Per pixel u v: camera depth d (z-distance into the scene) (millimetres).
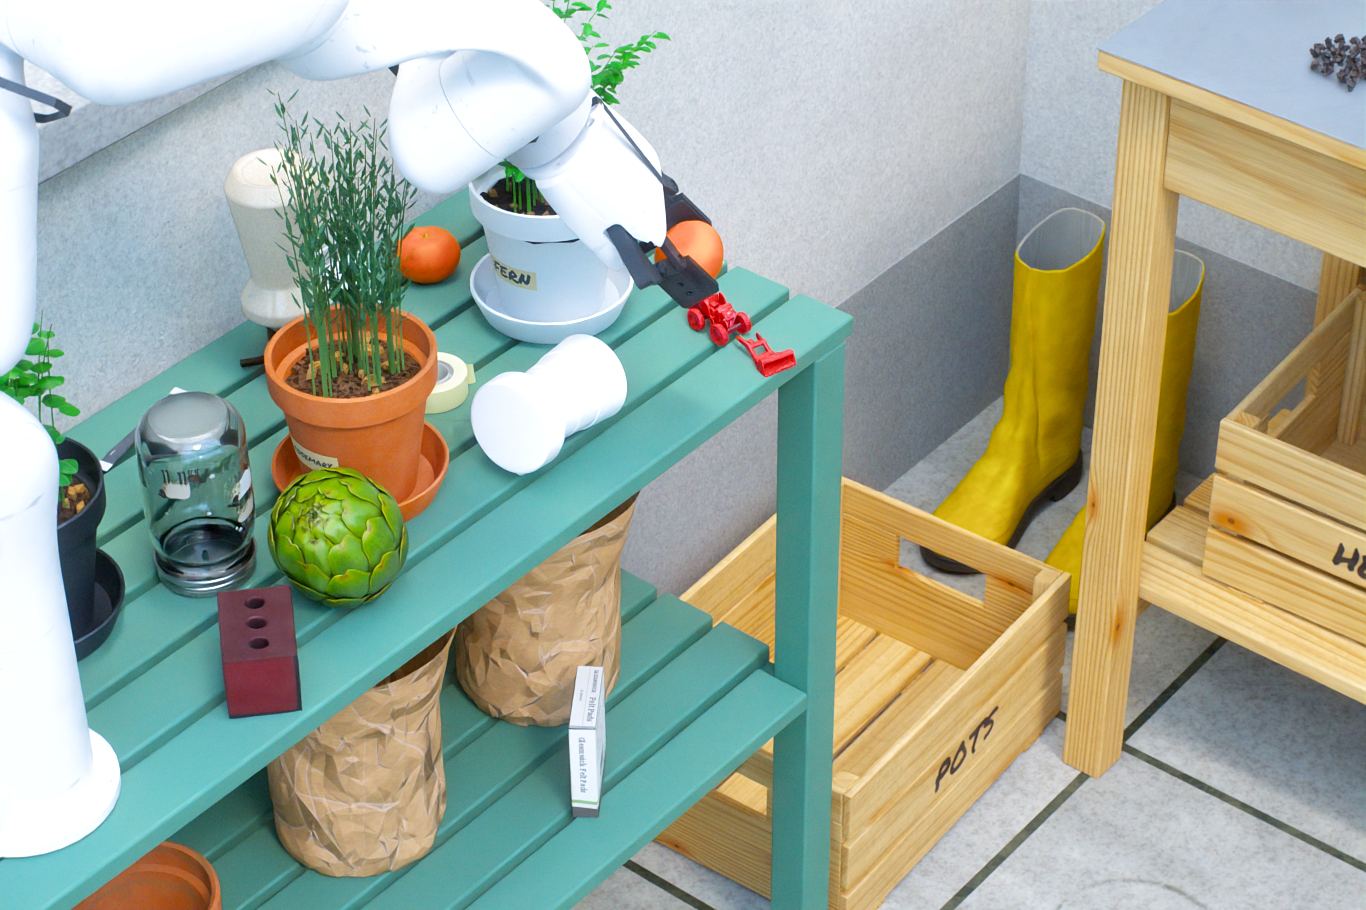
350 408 2055
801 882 2666
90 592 2018
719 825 2814
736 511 3114
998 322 3433
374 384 2104
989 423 3462
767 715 2507
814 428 2369
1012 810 2929
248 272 2360
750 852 2805
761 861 2801
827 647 2526
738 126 2847
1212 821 2912
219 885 2181
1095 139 3246
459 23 1796
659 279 2054
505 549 2110
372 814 2307
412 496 2155
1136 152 2553
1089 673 2898
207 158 2271
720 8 2749
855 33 2953
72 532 1949
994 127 3255
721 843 2826
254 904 2336
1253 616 2821
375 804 2302
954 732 2822
